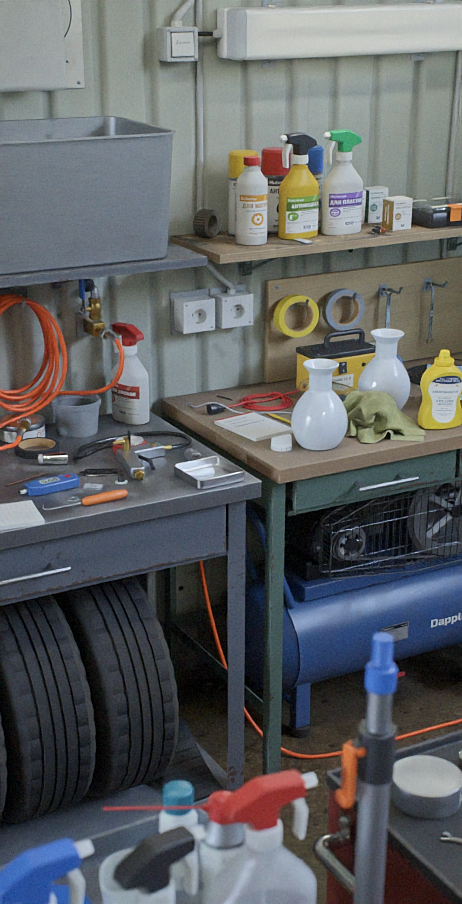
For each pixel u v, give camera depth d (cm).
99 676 276.8
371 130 326.0
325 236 307.7
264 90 307.3
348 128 321.4
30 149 252.9
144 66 292.7
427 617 336.8
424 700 351.5
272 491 283.0
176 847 127.8
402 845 165.8
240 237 297.6
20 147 251.8
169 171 268.8
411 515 322.2
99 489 271.8
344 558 317.0
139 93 293.2
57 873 121.8
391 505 342.9
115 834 161.8
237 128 307.3
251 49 291.7
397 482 291.7
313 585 322.5
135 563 271.4
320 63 311.7
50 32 269.7
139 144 262.9
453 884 160.7
